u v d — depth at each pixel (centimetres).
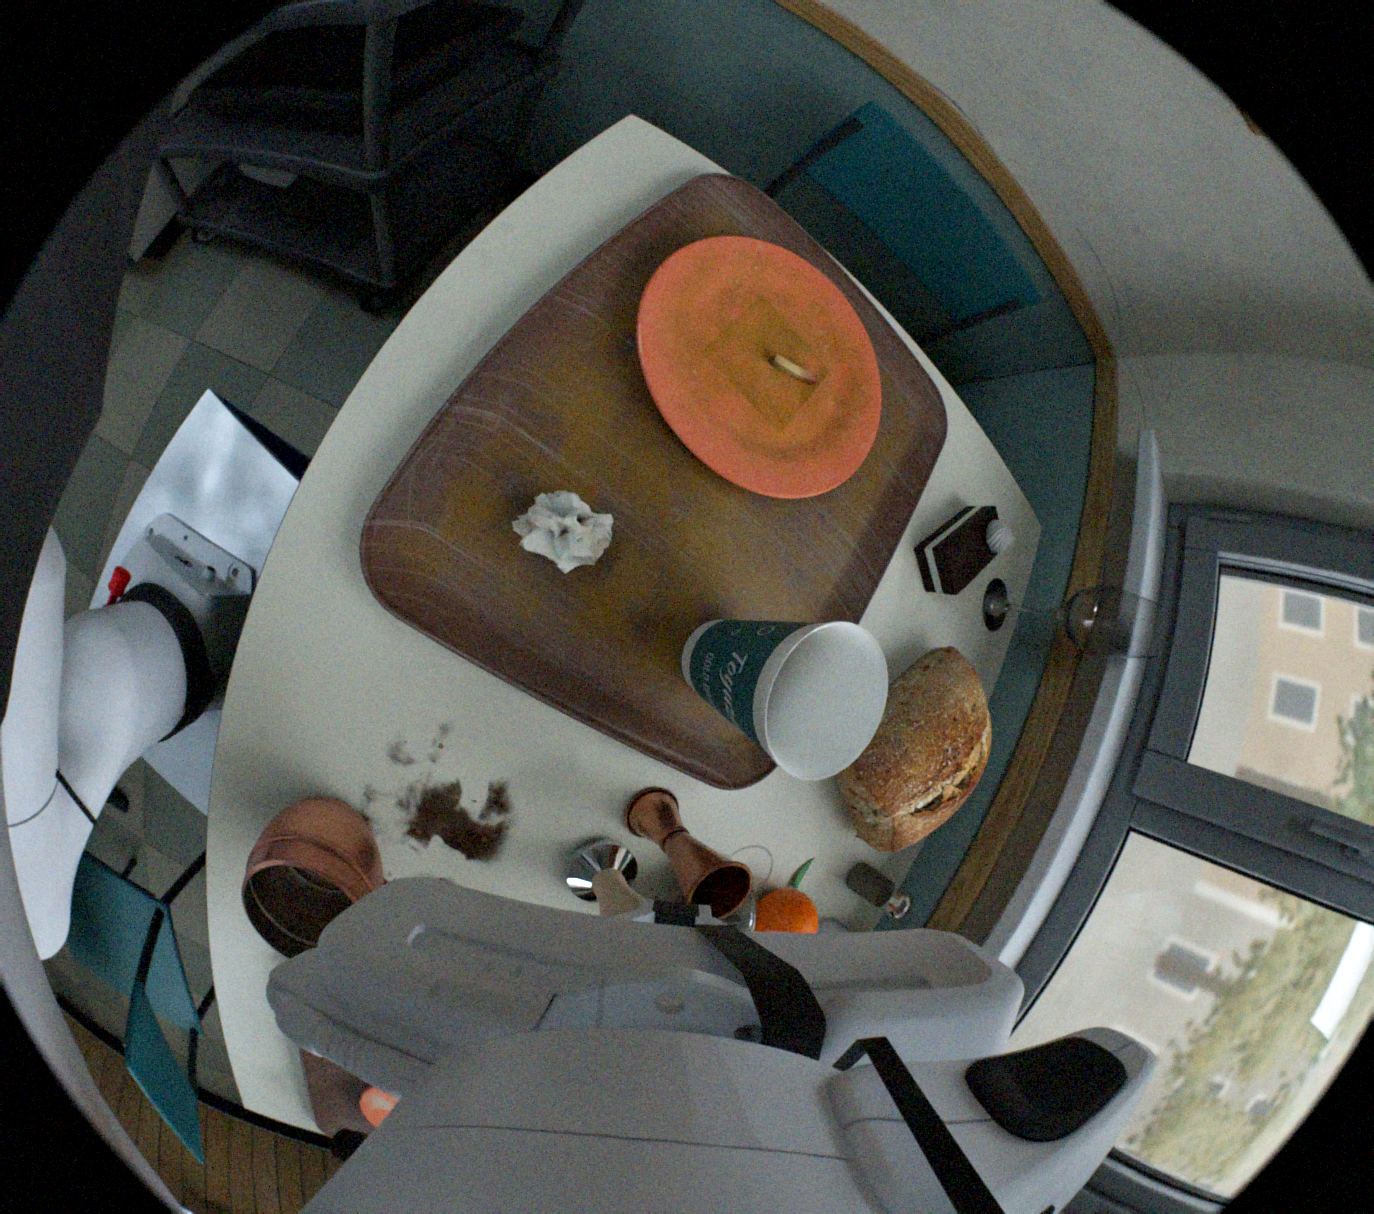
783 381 33.9
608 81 39.6
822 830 46.3
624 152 24.5
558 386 27.5
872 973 11.0
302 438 70.4
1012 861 49.1
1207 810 32.2
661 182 26.6
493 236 22.9
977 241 42.9
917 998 7.9
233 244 43.8
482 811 30.5
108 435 39.9
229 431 28.3
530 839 32.5
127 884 29.5
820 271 33.7
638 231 25.9
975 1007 7.4
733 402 32.4
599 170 24.3
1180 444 42.7
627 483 31.0
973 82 21.3
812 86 33.7
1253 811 26.1
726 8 20.3
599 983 8.4
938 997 7.9
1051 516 61.5
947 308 57.7
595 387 28.6
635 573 32.4
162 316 39.3
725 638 30.1
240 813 21.9
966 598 51.0
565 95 43.5
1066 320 55.0
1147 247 29.5
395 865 28.0
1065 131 20.7
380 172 29.4
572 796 33.5
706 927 14.0
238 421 28.6
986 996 7.7
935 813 39.4
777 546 37.2
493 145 58.2
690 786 37.9
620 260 26.5
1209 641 38.5
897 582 44.7
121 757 13.1
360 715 25.8
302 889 22.3
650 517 32.2
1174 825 36.7
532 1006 8.1
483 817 30.6
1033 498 65.4
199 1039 57.6
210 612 25.6
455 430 24.6
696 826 38.9
